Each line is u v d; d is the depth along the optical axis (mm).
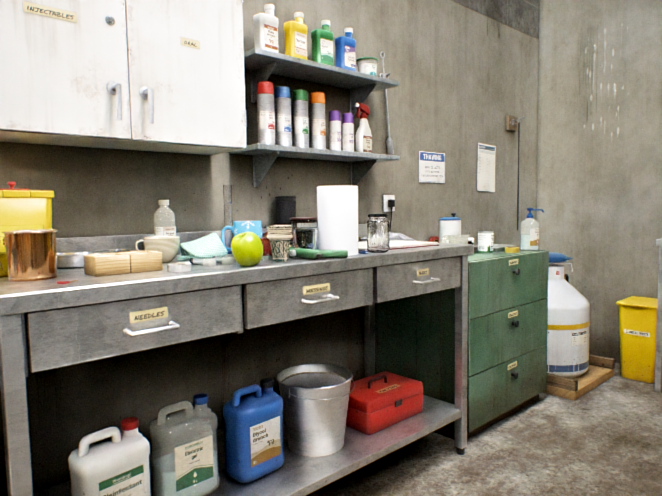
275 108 2048
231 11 1716
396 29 2649
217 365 2030
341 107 2414
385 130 2629
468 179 3160
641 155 3250
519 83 3525
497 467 2085
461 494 1894
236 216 2057
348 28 2260
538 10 3653
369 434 1942
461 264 2121
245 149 1930
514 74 3474
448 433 2358
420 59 2792
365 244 2057
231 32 1719
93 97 1437
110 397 1754
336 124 2216
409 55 2728
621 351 3123
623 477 1993
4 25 1286
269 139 1976
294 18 2093
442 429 2382
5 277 1292
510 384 2507
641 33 3206
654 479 1975
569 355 2939
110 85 1459
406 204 2770
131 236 1760
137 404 1819
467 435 2341
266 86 1959
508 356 2481
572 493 1889
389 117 2644
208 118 1677
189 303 1299
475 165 3205
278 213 2108
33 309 1046
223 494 1558
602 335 3494
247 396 1694
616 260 3398
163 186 1846
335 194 1699
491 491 1911
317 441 1776
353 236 1733
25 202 1313
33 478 1605
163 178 1844
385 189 2650
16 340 1041
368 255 1724
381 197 2632
